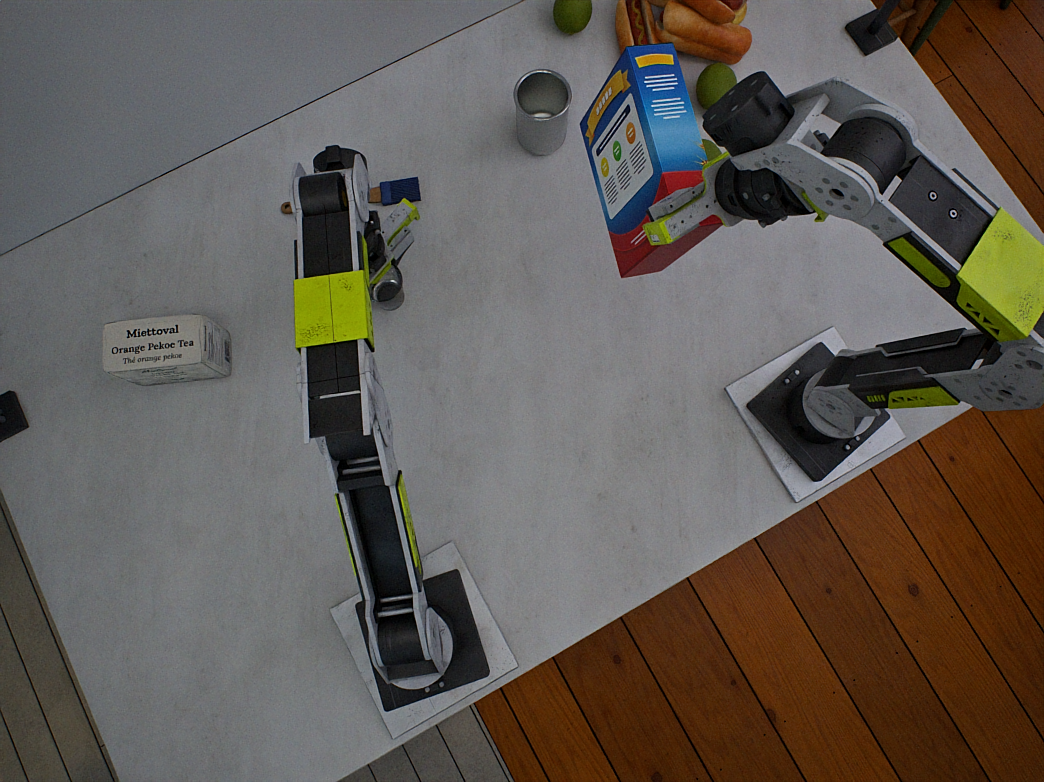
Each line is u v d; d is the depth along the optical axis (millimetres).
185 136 1035
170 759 919
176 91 953
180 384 1017
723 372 1024
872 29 1113
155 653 945
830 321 1040
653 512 984
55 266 1052
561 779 1653
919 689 1695
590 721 1679
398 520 748
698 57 1125
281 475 992
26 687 1687
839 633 1720
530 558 971
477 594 952
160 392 1015
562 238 1064
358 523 769
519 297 1045
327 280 699
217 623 953
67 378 1019
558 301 1044
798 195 584
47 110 874
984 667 1705
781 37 1133
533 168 1086
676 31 1054
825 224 1070
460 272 1052
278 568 967
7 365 1022
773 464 988
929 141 1098
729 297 1046
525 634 952
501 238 1063
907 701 1689
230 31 910
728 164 645
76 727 1670
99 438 1002
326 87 1095
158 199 1074
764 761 1662
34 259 1054
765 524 982
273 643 948
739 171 633
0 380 1018
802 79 1118
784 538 1765
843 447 974
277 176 1082
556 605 959
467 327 1036
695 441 1004
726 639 1717
